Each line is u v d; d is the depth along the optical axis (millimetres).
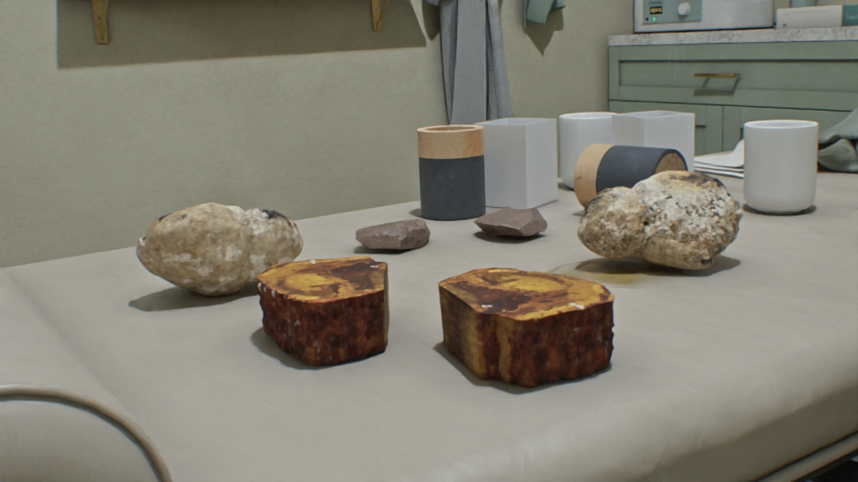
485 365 550
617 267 799
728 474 531
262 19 2072
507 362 538
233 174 2097
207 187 2068
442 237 961
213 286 757
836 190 1115
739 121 2257
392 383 556
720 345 592
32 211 1867
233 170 2095
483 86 2258
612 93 2630
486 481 444
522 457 459
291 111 2150
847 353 598
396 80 2293
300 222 1083
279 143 2147
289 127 2154
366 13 2215
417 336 643
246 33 2057
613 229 769
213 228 732
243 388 560
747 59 2205
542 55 2537
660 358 575
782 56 2118
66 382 396
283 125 2145
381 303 602
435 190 1042
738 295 700
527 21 2476
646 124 1084
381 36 2248
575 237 929
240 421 510
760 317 644
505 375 544
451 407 515
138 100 1949
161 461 413
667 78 2449
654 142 1093
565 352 541
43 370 397
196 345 647
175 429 503
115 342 662
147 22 1931
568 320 537
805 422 566
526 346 527
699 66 2347
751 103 2217
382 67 2265
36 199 1867
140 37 1929
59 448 377
